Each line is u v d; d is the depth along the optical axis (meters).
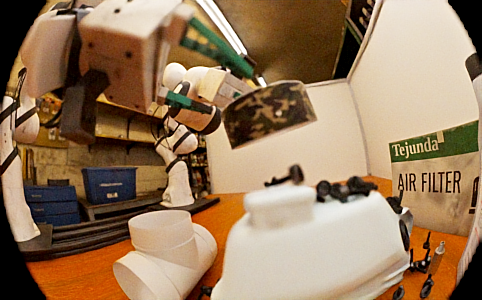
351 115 0.932
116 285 0.121
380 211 0.095
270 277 0.082
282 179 0.122
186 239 0.166
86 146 1.024
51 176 0.545
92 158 1.089
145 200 1.156
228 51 0.100
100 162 1.188
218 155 1.285
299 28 1.468
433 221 0.108
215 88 0.240
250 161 1.182
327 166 0.980
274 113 0.139
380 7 0.247
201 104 0.192
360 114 0.886
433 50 0.118
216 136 1.304
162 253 0.136
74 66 0.056
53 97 0.542
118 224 0.377
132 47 0.063
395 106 0.453
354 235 0.089
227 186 1.238
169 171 0.722
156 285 0.096
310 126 1.039
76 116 0.060
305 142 1.046
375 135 0.717
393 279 0.075
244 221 0.119
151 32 0.061
